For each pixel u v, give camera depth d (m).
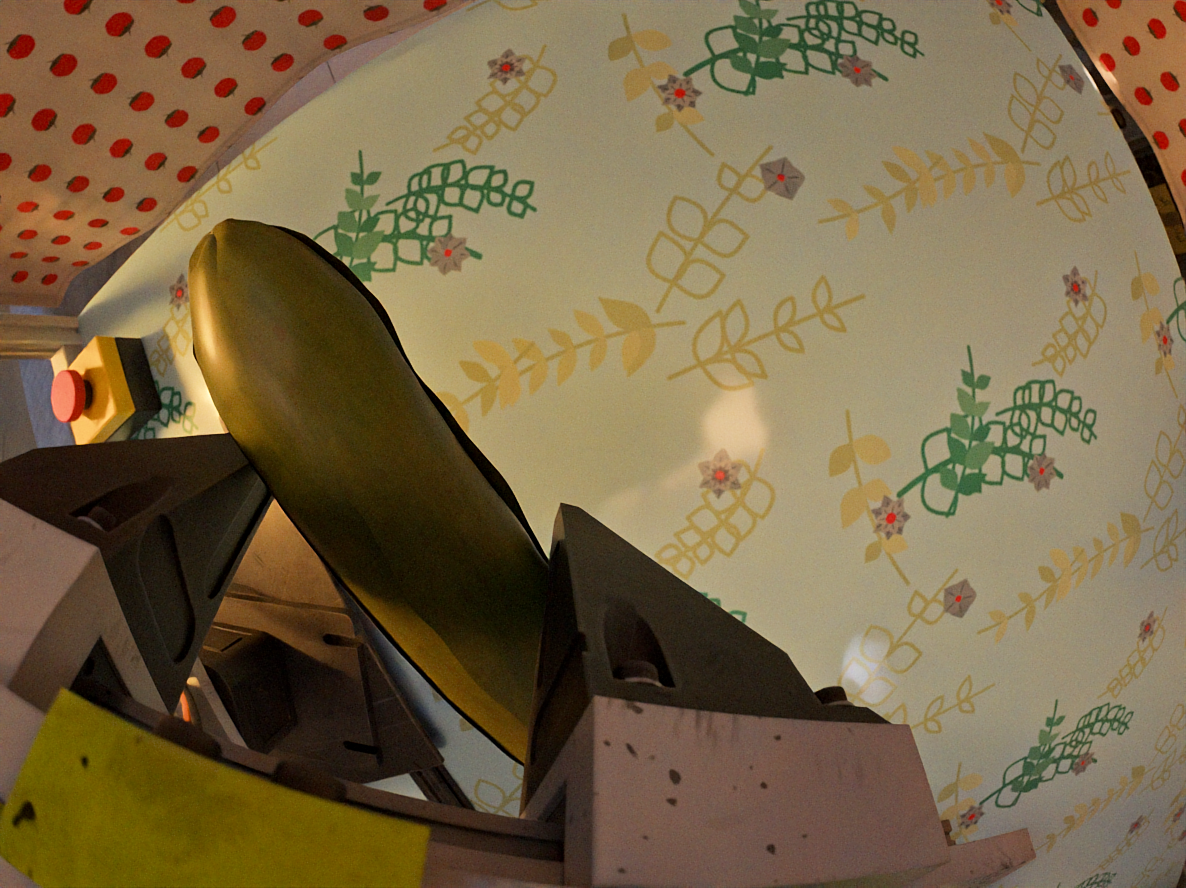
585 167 0.338
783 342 0.338
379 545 0.088
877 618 0.350
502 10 0.330
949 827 0.065
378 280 0.359
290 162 0.356
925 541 0.341
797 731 0.058
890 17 0.302
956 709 0.350
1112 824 0.344
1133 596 0.325
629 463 0.355
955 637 0.345
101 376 0.333
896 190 0.319
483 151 0.343
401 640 0.100
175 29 0.223
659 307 0.343
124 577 0.053
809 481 0.345
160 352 0.383
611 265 0.344
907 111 0.311
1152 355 0.304
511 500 0.114
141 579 0.057
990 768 0.352
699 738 0.054
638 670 0.064
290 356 0.077
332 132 0.351
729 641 0.078
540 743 0.079
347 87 0.346
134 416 0.362
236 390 0.077
